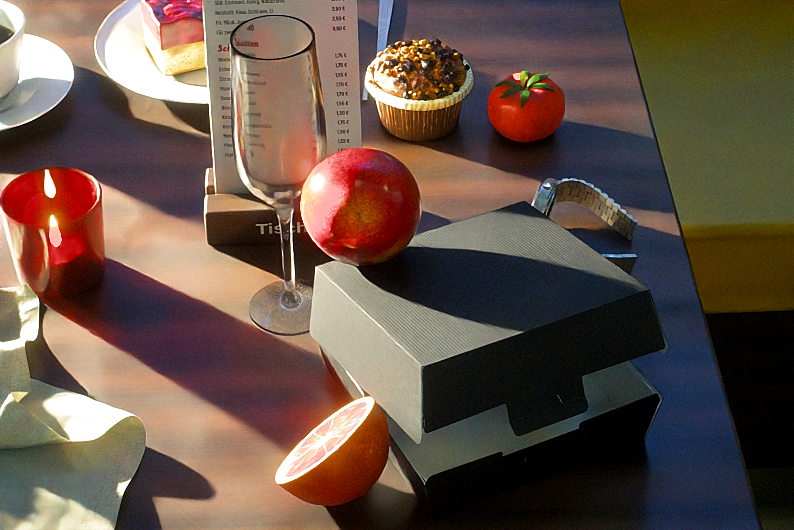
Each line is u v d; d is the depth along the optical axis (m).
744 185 1.860
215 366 1.239
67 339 1.261
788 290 1.860
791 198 1.842
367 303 1.140
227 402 1.212
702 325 1.266
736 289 1.857
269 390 1.220
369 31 1.555
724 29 2.082
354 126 1.324
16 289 1.297
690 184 1.862
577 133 1.440
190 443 1.183
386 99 1.406
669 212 1.362
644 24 2.092
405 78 1.404
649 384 1.167
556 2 1.588
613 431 1.157
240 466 1.167
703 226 1.813
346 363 1.165
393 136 1.439
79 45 1.543
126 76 1.477
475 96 1.480
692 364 1.236
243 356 1.246
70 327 1.270
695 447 1.176
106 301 1.291
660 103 1.972
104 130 1.449
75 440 1.160
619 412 1.144
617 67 1.510
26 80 1.489
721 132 1.930
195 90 1.466
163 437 1.188
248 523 1.130
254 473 1.162
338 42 1.296
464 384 1.080
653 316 1.123
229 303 1.288
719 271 1.840
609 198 1.341
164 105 1.475
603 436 1.155
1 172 1.408
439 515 1.131
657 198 1.375
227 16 1.284
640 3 2.126
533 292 1.129
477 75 1.503
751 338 1.936
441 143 1.431
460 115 1.460
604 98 1.476
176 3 1.481
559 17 1.569
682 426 1.191
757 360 1.956
